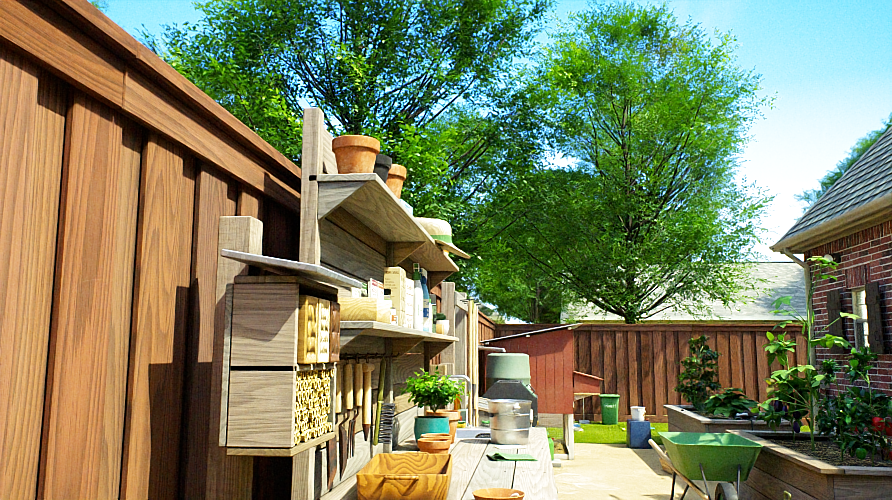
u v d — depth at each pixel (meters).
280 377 1.371
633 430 10.293
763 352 13.823
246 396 1.373
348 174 1.931
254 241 1.557
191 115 1.575
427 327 3.283
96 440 1.256
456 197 13.209
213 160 1.680
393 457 2.321
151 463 1.433
